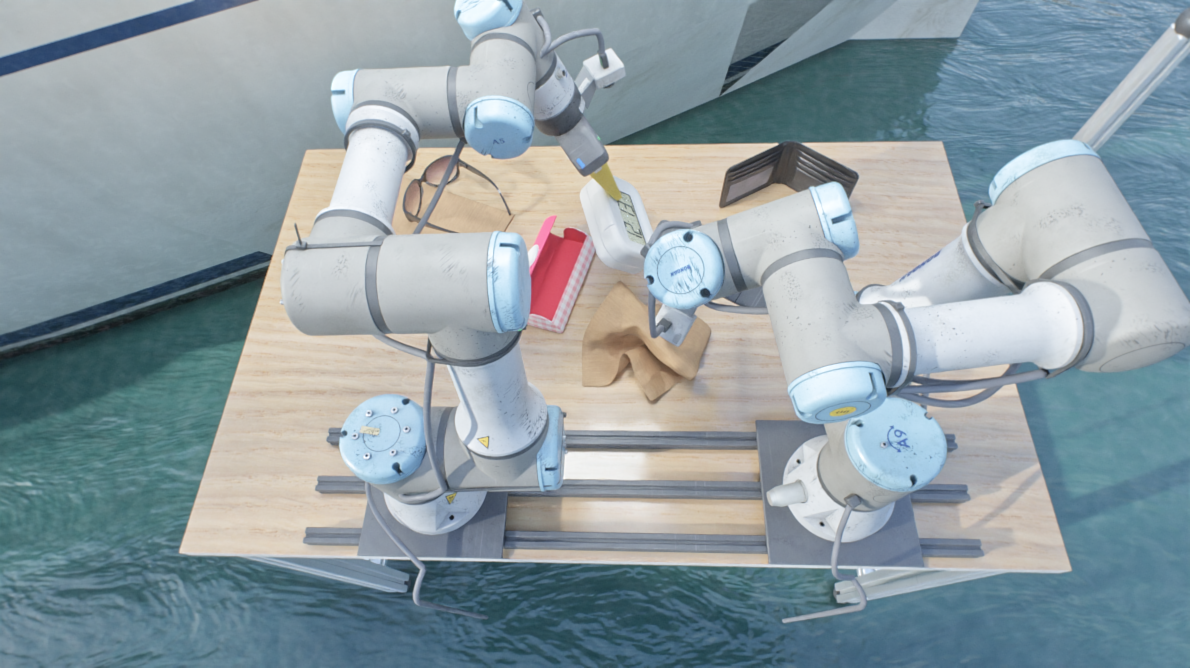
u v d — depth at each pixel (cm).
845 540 72.4
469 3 56.6
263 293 96.4
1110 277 42.2
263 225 157.1
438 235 44.7
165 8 92.2
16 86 93.8
